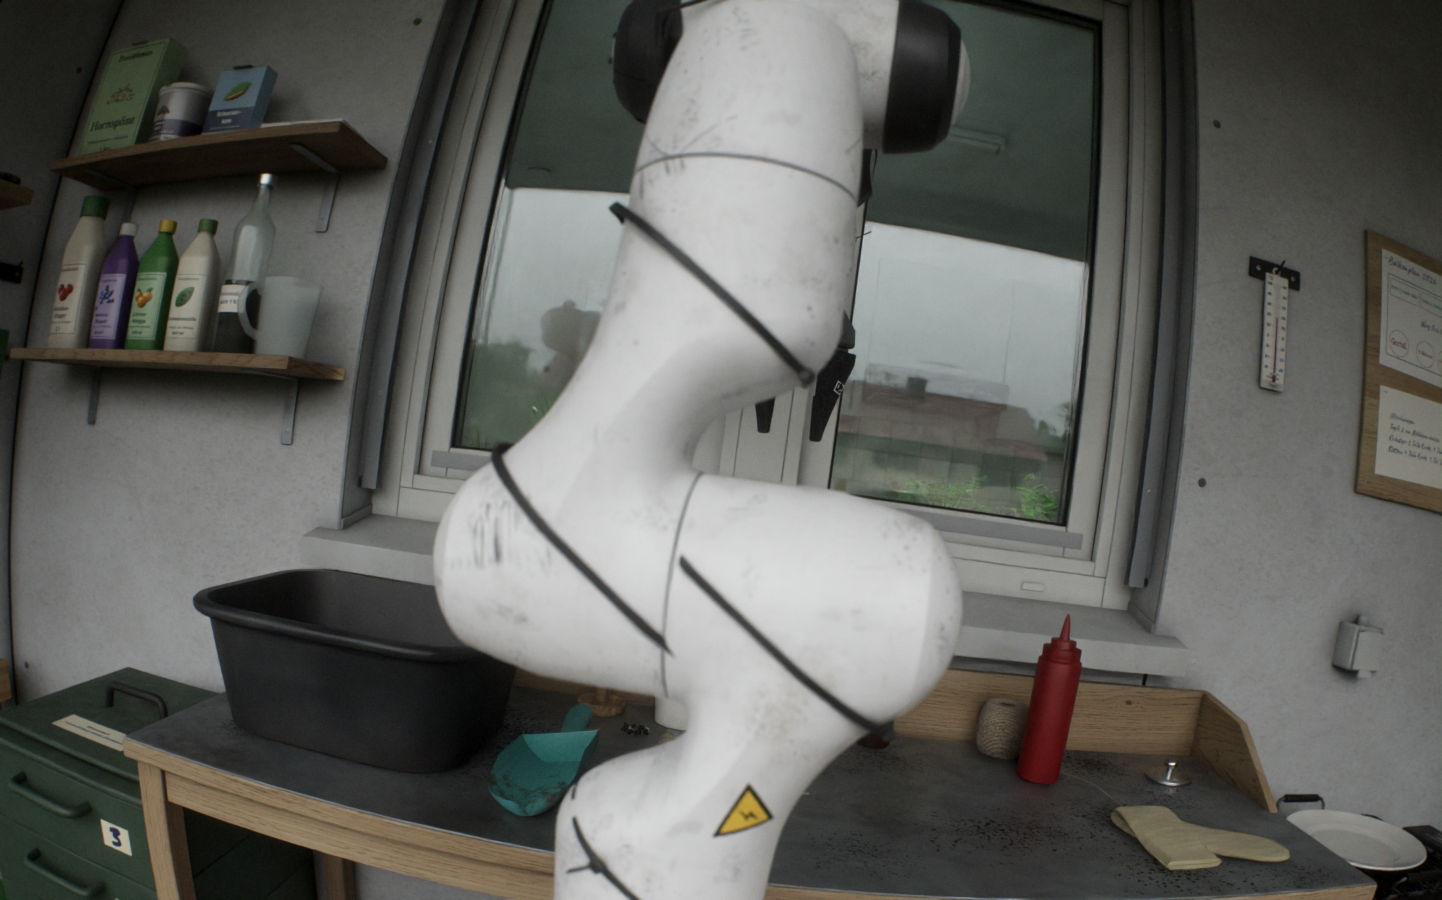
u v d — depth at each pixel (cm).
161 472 110.2
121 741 79.3
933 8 42.1
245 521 111.5
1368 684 119.6
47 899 70.7
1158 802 93.7
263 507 111.4
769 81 33.6
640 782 38.4
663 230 34.6
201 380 109.2
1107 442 126.7
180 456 110.1
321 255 108.5
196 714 74.1
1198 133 110.9
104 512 110.2
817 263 35.7
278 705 72.1
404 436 121.2
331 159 101.8
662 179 34.7
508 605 35.9
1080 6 120.5
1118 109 122.4
